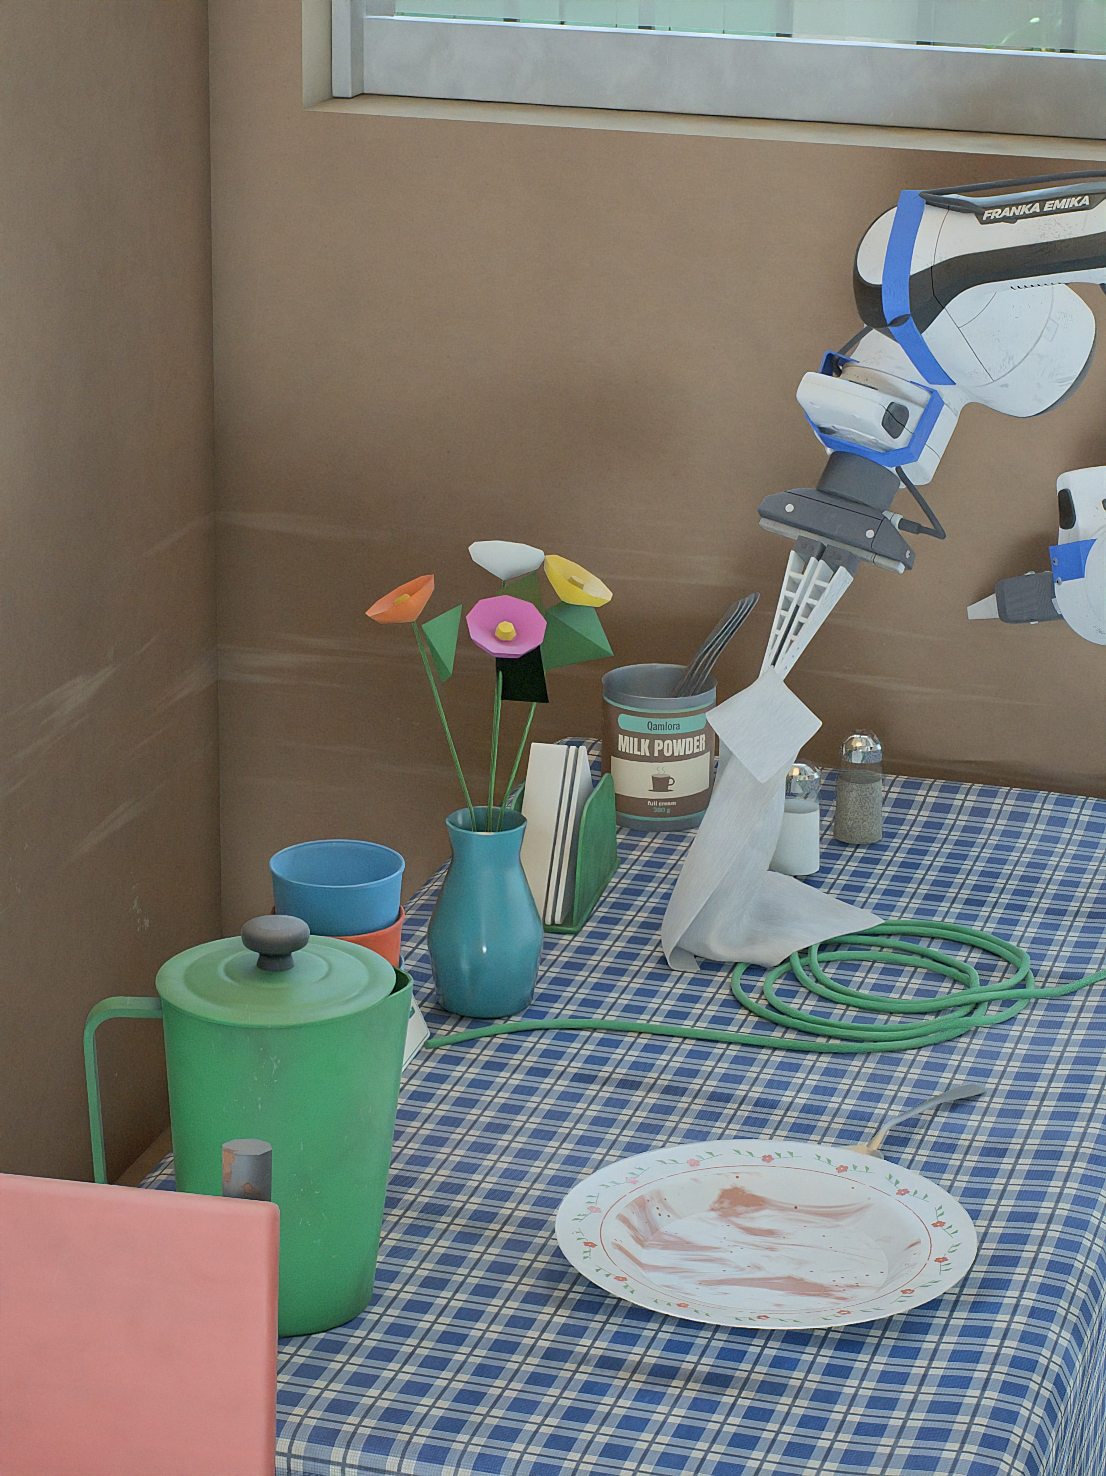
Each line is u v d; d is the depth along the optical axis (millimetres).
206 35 2947
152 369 2912
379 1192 2021
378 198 2952
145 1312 1561
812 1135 2271
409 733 3087
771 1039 2397
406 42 3004
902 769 2969
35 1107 2842
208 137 2974
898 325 2402
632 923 2605
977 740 2943
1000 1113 2304
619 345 2930
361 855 2203
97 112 2756
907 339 2417
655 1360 1992
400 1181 2199
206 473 3047
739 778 2504
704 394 2922
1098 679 2899
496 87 2994
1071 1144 2251
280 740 3123
